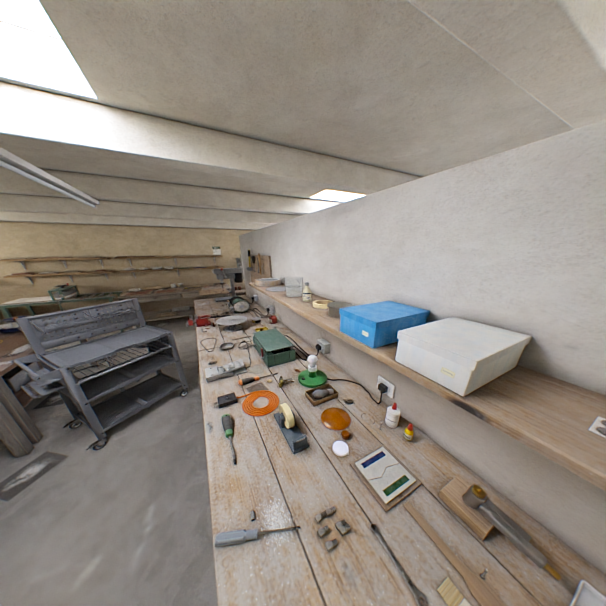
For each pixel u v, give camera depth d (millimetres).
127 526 1043
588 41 457
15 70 733
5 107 765
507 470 543
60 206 2339
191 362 2574
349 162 1436
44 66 757
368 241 813
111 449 1451
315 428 776
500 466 556
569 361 412
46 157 1347
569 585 410
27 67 742
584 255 373
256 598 398
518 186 428
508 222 452
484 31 431
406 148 1273
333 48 636
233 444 715
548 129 1084
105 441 1472
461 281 554
